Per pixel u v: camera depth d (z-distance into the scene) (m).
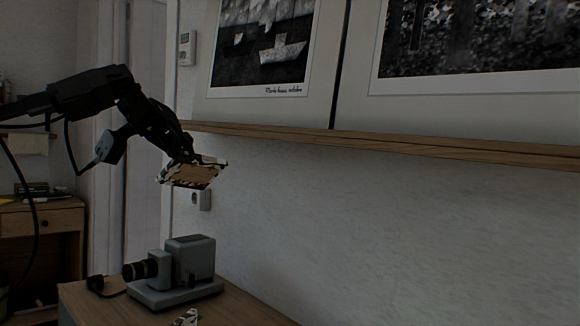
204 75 1.353
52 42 2.622
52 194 2.480
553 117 0.581
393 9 0.808
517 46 0.627
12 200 2.338
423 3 0.758
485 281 0.708
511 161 0.578
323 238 1.003
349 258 0.941
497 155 0.593
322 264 1.007
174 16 1.584
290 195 1.095
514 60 0.628
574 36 0.572
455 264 0.749
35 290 2.678
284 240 1.115
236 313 1.082
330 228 0.985
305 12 1.005
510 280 0.677
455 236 0.748
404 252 0.830
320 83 0.941
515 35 0.631
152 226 2.633
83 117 0.635
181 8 1.565
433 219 0.781
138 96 0.681
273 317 1.072
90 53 2.476
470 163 0.726
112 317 1.025
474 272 0.723
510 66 0.632
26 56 2.545
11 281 2.591
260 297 1.200
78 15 2.673
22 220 2.254
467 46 0.687
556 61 0.585
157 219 2.652
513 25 0.634
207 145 1.426
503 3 0.649
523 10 0.626
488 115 0.649
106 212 2.483
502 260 0.687
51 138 2.609
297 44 1.015
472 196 0.724
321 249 1.009
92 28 2.399
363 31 0.860
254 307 1.123
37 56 2.580
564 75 0.576
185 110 1.548
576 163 0.520
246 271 1.253
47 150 2.591
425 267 0.795
